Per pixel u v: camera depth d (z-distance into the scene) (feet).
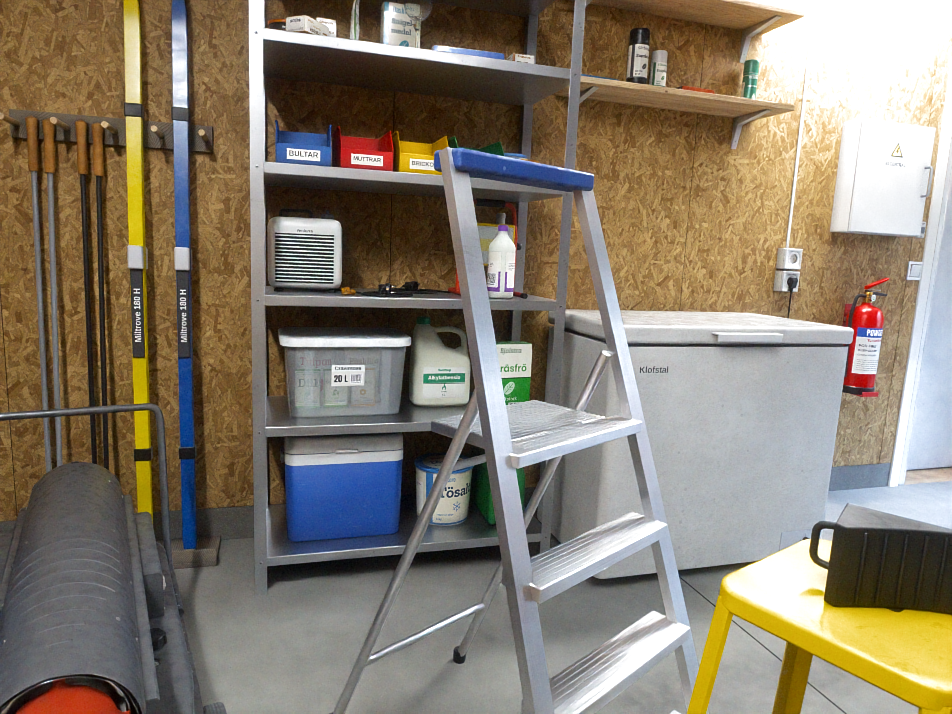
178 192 6.576
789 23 8.618
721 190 8.745
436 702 5.043
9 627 3.225
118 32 6.476
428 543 6.897
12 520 6.942
